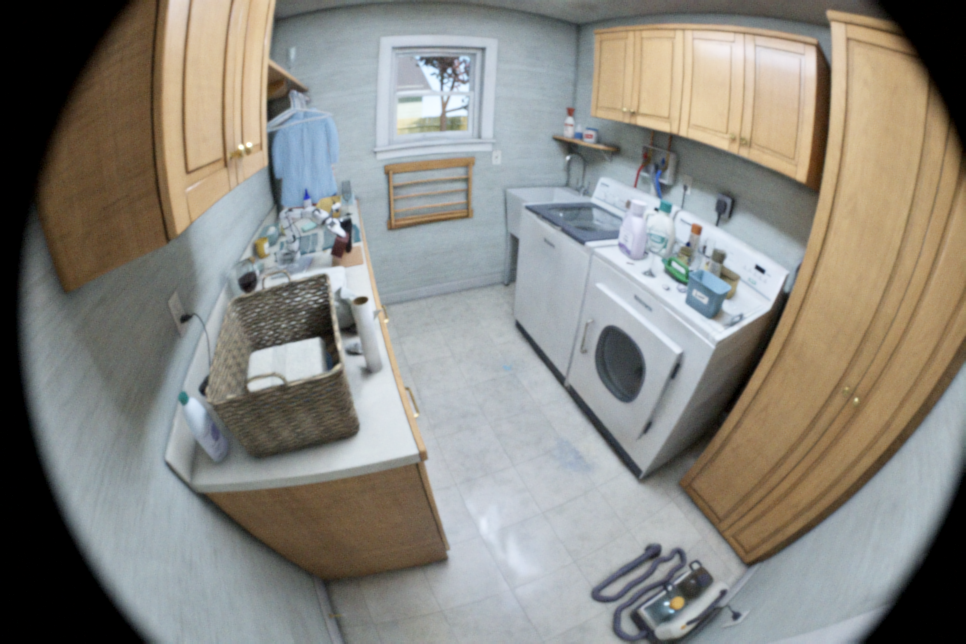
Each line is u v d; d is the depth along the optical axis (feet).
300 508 2.019
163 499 0.974
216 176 1.259
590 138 7.362
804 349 2.589
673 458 5.264
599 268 5.016
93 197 0.451
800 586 1.245
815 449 2.338
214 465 1.597
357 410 2.360
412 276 8.953
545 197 9.248
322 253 4.657
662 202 4.632
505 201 8.956
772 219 4.127
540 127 8.146
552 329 6.676
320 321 2.940
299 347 2.404
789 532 2.442
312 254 4.631
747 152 3.408
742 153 3.496
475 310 8.996
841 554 1.039
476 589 3.370
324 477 1.886
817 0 1.107
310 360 2.311
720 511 3.801
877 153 1.179
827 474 2.089
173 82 0.548
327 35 4.597
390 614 2.827
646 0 3.831
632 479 4.971
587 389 5.906
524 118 7.836
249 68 1.436
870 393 1.669
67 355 0.444
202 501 1.462
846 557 0.930
